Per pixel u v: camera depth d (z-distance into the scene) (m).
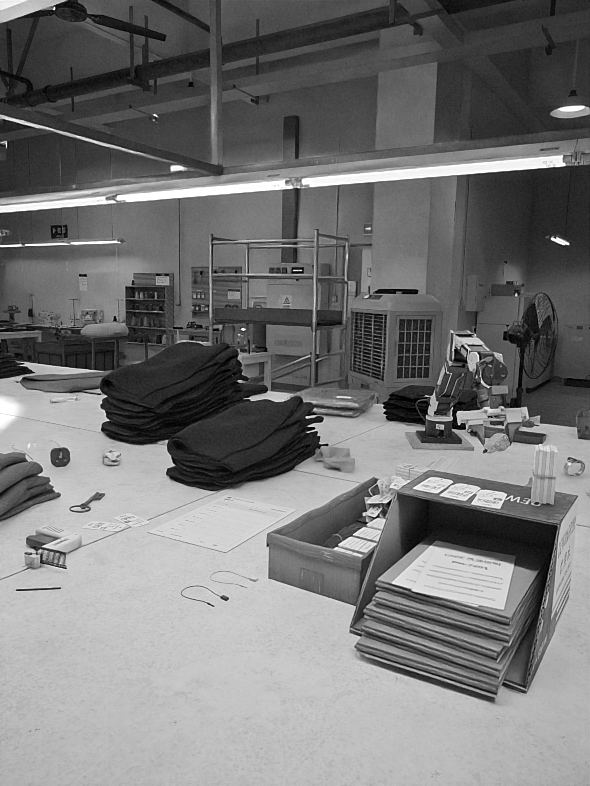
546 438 2.357
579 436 2.359
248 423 1.851
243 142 9.147
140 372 2.198
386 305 5.229
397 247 6.161
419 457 2.039
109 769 0.683
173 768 0.687
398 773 0.686
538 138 2.353
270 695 0.815
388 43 5.956
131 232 10.547
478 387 1.713
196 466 1.665
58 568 1.173
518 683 0.838
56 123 2.299
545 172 10.543
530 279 10.881
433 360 5.391
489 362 1.657
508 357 8.266
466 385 8.423
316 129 8.502
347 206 8.401
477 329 8.436
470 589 0.916
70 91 7.265
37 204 3.884
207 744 0.724
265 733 0.744
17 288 12.354
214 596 1.078
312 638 0.953
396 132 6.022
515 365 8.234
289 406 1.964
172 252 10.124
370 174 2.707
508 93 8.140
